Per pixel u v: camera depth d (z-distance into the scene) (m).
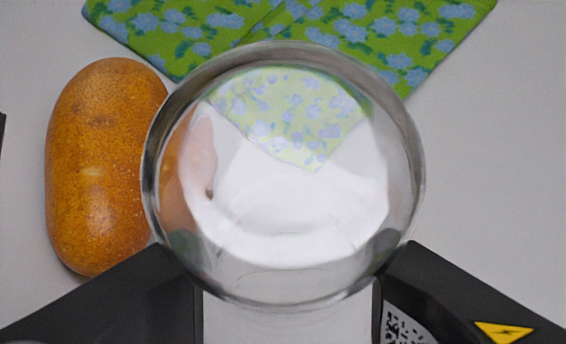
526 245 0.470
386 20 0.559
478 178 0.496
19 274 0.441
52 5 0.560
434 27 0.556
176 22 0.538
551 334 0.134
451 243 0.468
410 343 0.157
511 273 0.459
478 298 0.149
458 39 0.549
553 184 0.497
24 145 0.490
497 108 0.530
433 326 0.150
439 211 0.480
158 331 0.156
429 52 0.540
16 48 0.535
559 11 0.587
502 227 0.477
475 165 0.502
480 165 0.502
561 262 0.465
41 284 0.438
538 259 0.465
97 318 0.139
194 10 0.552
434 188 0.490
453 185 0.492
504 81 0.544
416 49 0.543
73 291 0.151
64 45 0.539
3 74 0.522
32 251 0.449
